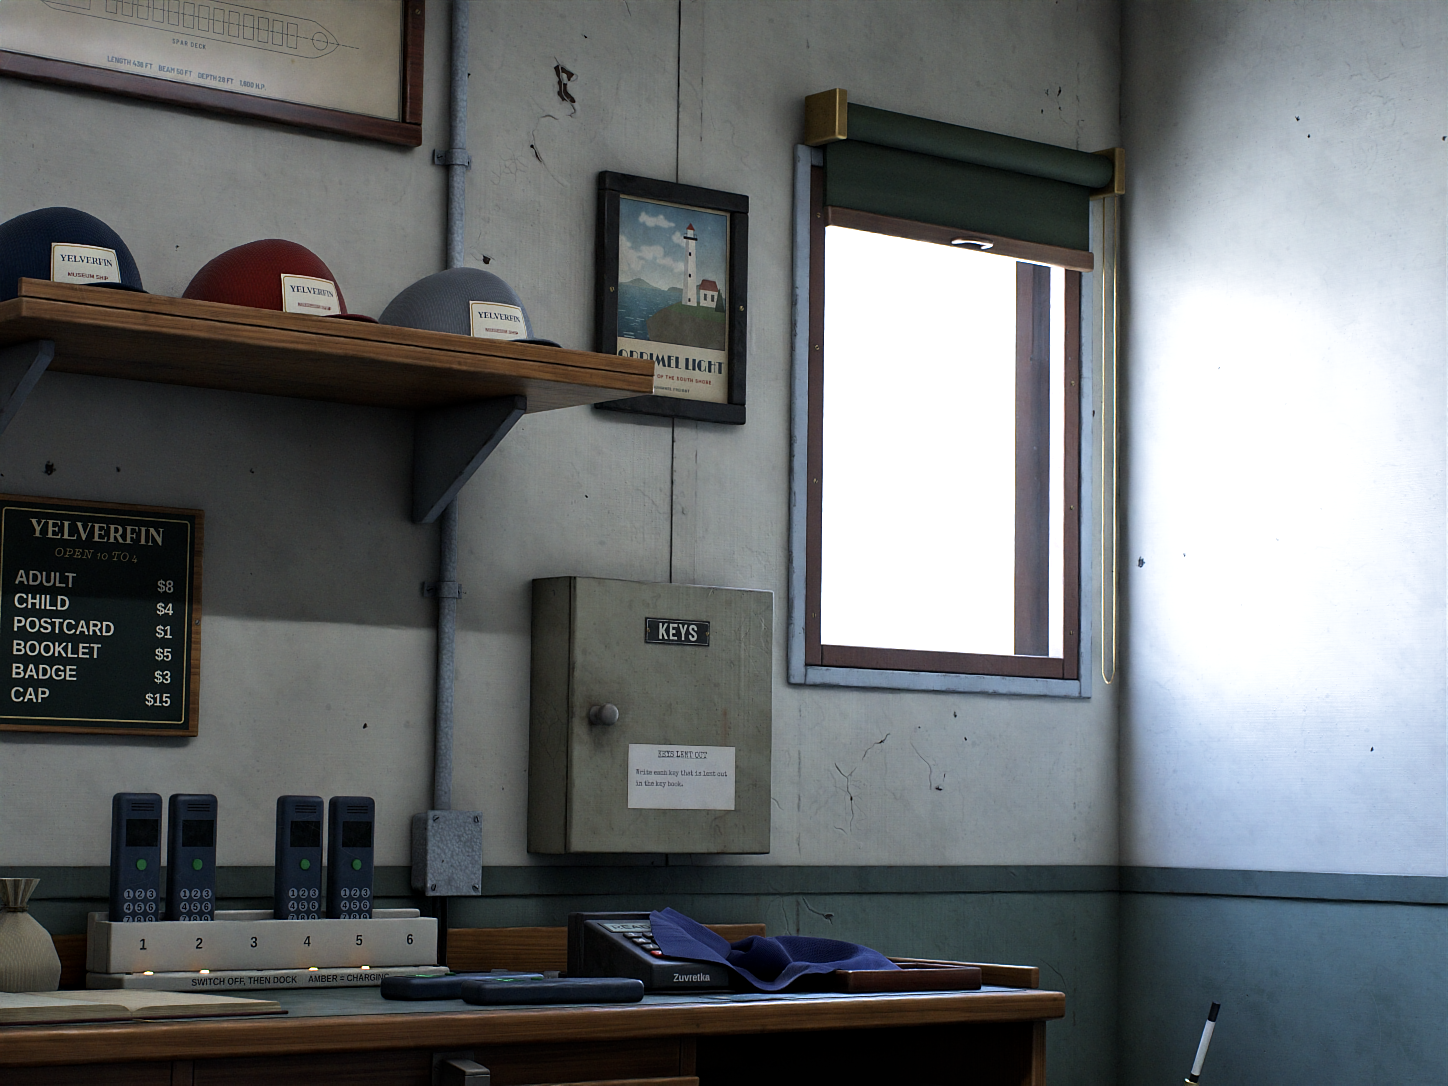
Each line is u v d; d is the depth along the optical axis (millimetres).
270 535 3111
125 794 2864
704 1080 3174
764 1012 2839
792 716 3538
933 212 3693
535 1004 2757
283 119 3127
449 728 3208
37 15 2968
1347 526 3613
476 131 3306
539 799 3275
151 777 3008
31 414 2951
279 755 3102
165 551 3018
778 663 3529
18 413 2942
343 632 3159
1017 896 3749
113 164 3025
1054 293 3876
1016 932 3744
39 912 2923
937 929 3661
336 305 2948
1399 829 3522
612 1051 2750
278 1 3143
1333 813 3599
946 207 3707
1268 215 3744
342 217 3191
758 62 3568
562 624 3264
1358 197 3635
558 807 3247
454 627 3222
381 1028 2574
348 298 3189
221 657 3066
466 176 3294
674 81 3486
